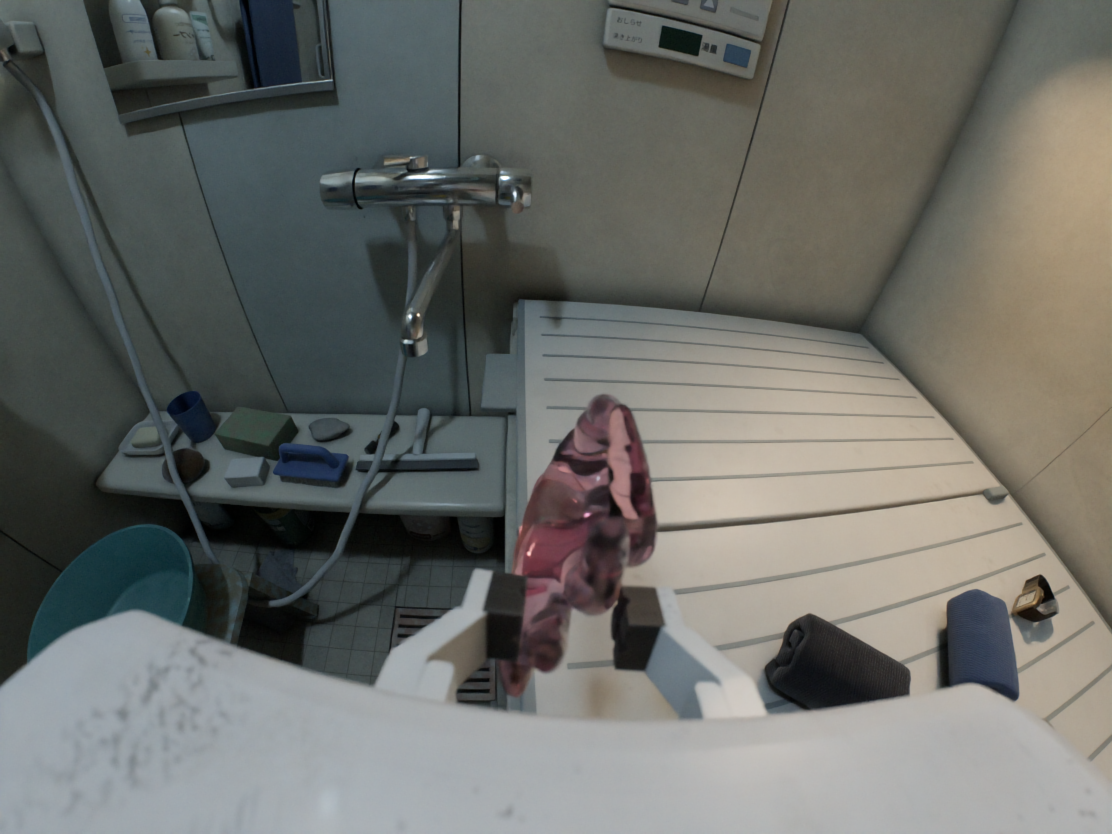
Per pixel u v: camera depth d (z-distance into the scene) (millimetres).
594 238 552
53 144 311
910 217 528
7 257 335
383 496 612
